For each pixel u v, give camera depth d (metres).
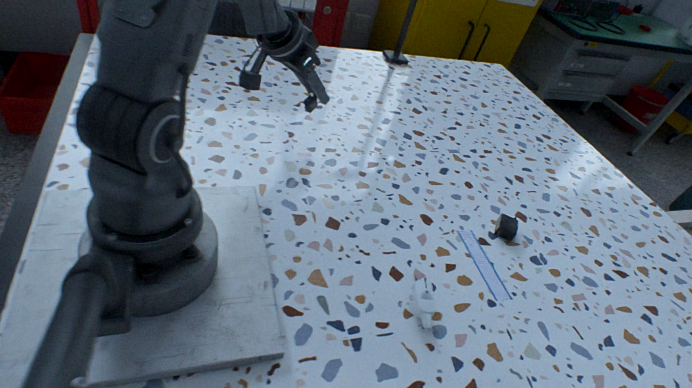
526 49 2.254
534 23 2.194
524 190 0.813
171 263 0.444
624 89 3.194
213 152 0.690
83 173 0.593
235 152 0.703
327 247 0.592
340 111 0.880
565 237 0.732
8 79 1.628
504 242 0.686
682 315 0.651
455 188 0.767
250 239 0.552
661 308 0.652
